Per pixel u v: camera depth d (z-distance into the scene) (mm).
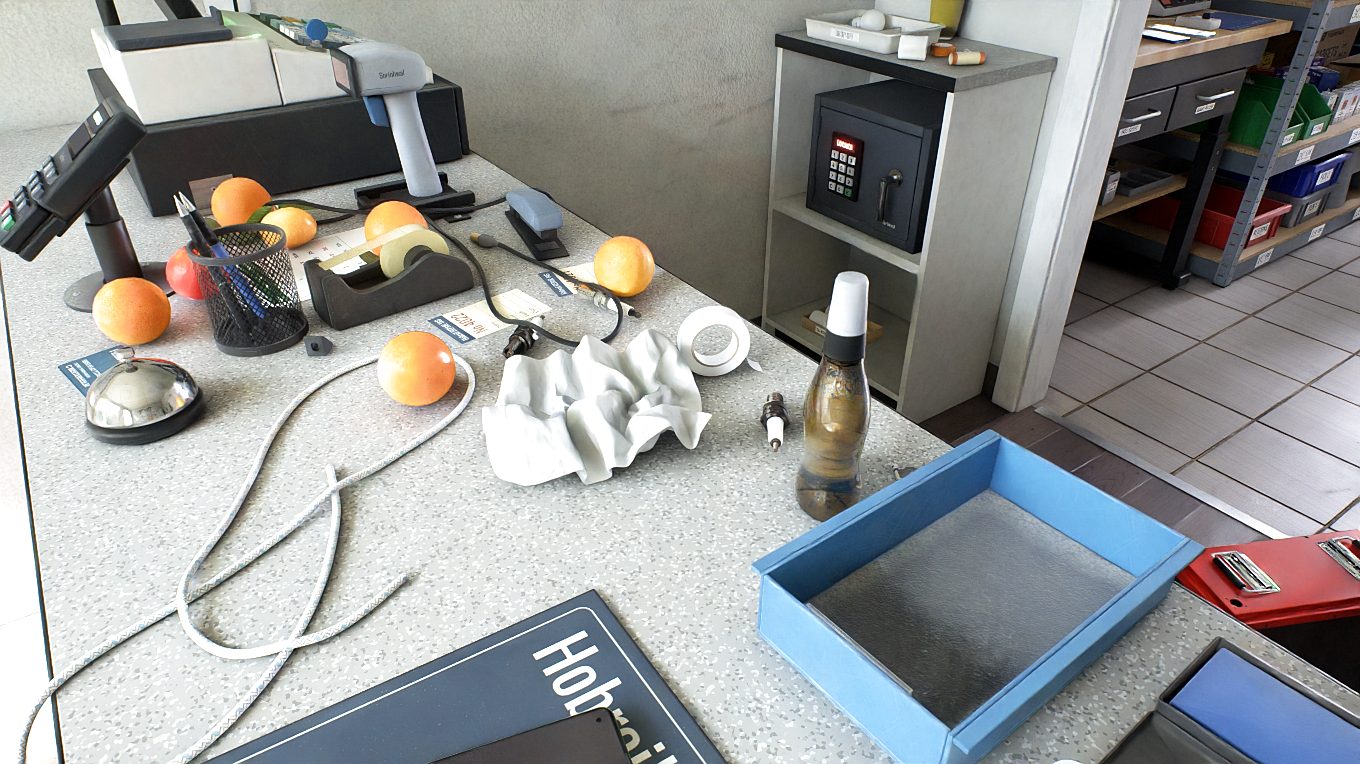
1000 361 2345
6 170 1237
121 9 1414
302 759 452
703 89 2141
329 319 842
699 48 2083
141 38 1017
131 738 466
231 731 470
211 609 543
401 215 922
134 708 482
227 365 790
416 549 589
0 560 1675
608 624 529
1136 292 2988
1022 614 533
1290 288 3017
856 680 459
